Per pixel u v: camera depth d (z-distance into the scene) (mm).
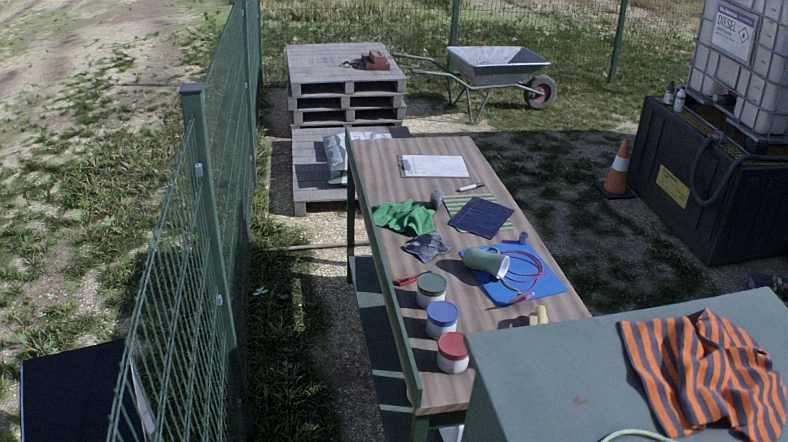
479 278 1977
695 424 752
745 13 3177
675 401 808
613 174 4344
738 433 747
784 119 3249
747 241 3547
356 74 4919
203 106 1578
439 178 2594
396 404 2327
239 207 2967
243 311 2768
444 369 1595
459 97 5801
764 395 797
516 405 814
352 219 3085
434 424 1631
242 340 2604
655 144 4110
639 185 4389
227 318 1966
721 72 3581
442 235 2201
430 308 1717
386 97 5198
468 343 925
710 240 3544
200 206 1644
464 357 1572
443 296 1826
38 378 1556
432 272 2001
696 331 931
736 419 763
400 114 5063
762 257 3692
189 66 6676
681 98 3877
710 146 3485
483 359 894
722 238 3472
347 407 2496
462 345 1588
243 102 3531
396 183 2533
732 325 961
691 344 887
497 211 2362
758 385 801
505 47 5718
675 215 3935
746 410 766
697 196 3526
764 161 3316
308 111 4865
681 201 3850
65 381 1568
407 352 1557
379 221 2254
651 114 4126
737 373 852
